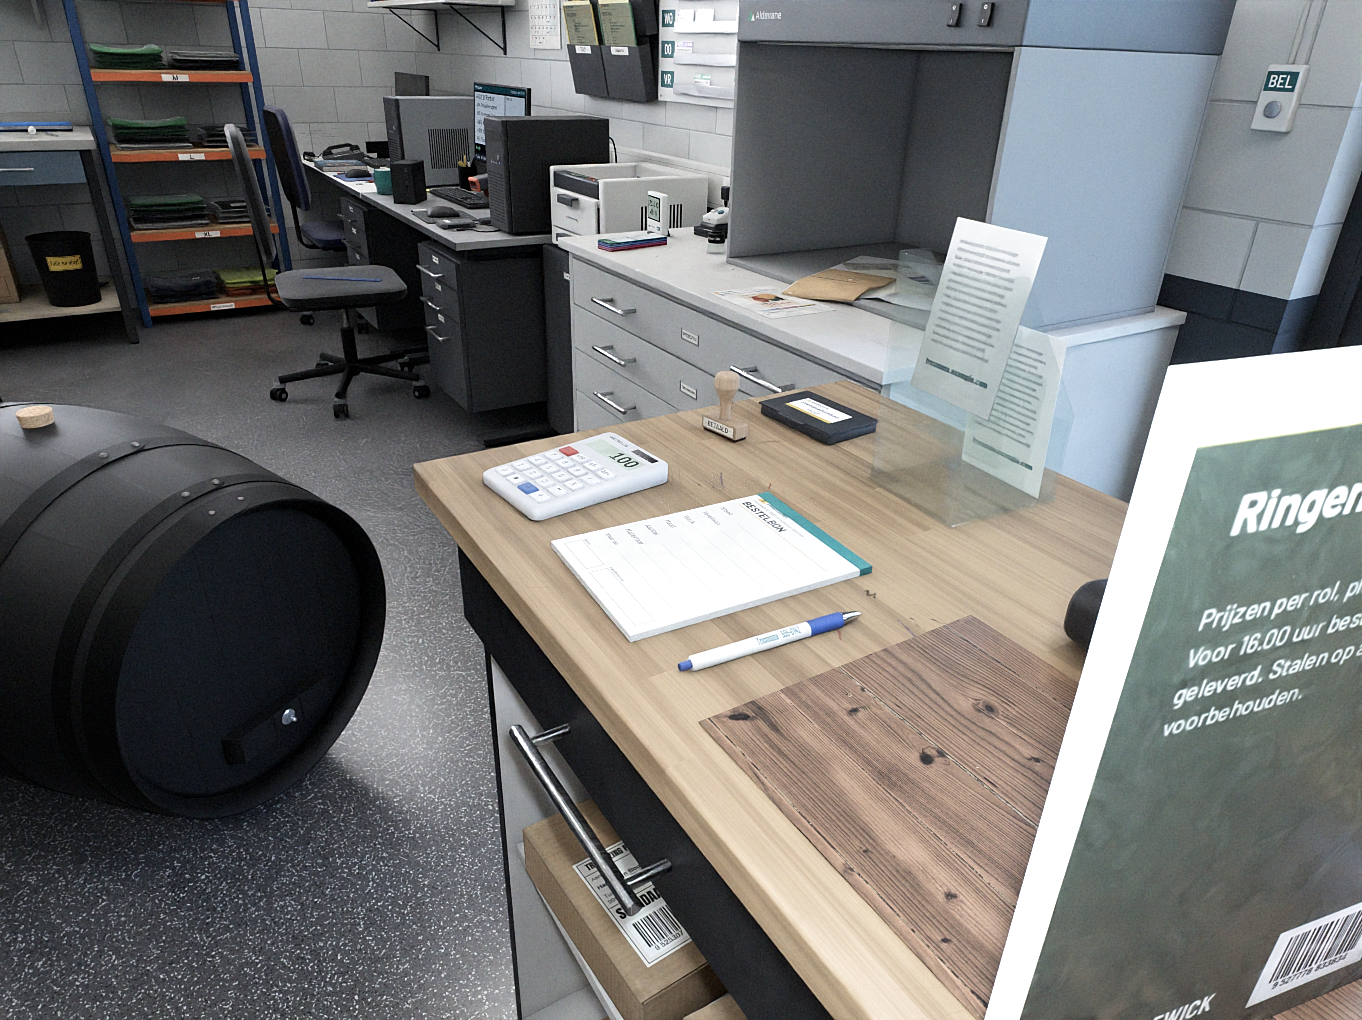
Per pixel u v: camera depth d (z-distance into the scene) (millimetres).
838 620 634
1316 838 323
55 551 1376
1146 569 228
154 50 4120
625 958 894
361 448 3254
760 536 746
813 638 628
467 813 1727
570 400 3119
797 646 619
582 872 984
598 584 672
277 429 3388
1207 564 230
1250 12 1504
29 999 1370
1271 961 358
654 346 1946
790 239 2030
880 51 1956
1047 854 279
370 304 3460
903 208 2151
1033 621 655
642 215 2724
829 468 887
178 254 4830
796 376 1547
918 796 495
